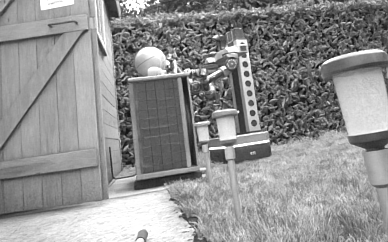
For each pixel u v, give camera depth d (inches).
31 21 94.83
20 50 93.54
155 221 59.86
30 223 74.61
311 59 245.89
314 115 238.50
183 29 235.78
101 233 56.68
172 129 104.86
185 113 106.27
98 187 86.52
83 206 87.92
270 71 239.97
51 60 91.87
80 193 86.46
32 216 83.50
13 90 91.71
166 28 231.94
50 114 90.20
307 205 54.25
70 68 92.09
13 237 63.02
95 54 93.30
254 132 145.21
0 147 88.50
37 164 87.28
